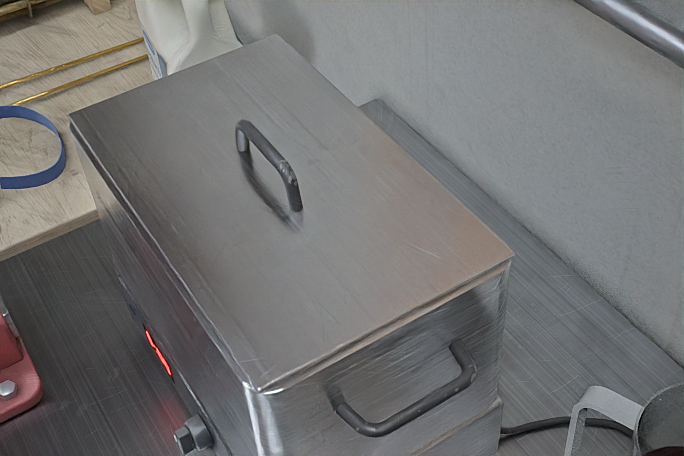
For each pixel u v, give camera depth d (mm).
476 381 667
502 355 855
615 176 808
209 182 663
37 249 987
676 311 814
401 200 639
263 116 714
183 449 748
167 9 1165
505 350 859
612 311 885
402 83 1078
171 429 818
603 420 793
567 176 870
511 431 788
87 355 882
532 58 840
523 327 877
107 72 1379
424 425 664
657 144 744
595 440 787
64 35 1468
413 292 579
